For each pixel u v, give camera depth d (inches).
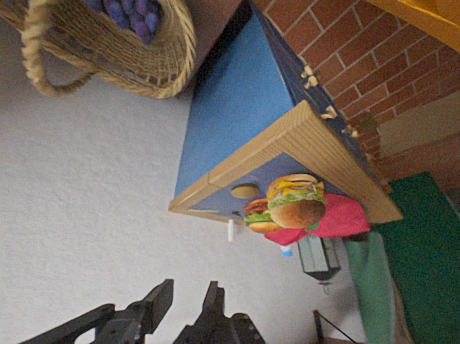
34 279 10.52
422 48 32.22
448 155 66.93
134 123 21.49
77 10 14.93
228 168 11.58
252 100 12.83
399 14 6.41
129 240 15.60
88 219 14.22
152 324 4.05
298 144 9.25
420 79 38.36
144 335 3.75
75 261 12.46
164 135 23.84
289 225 11.49
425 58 33.92
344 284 39.21
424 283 64.05
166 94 16.90
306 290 29.01
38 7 6.16
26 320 9.38
